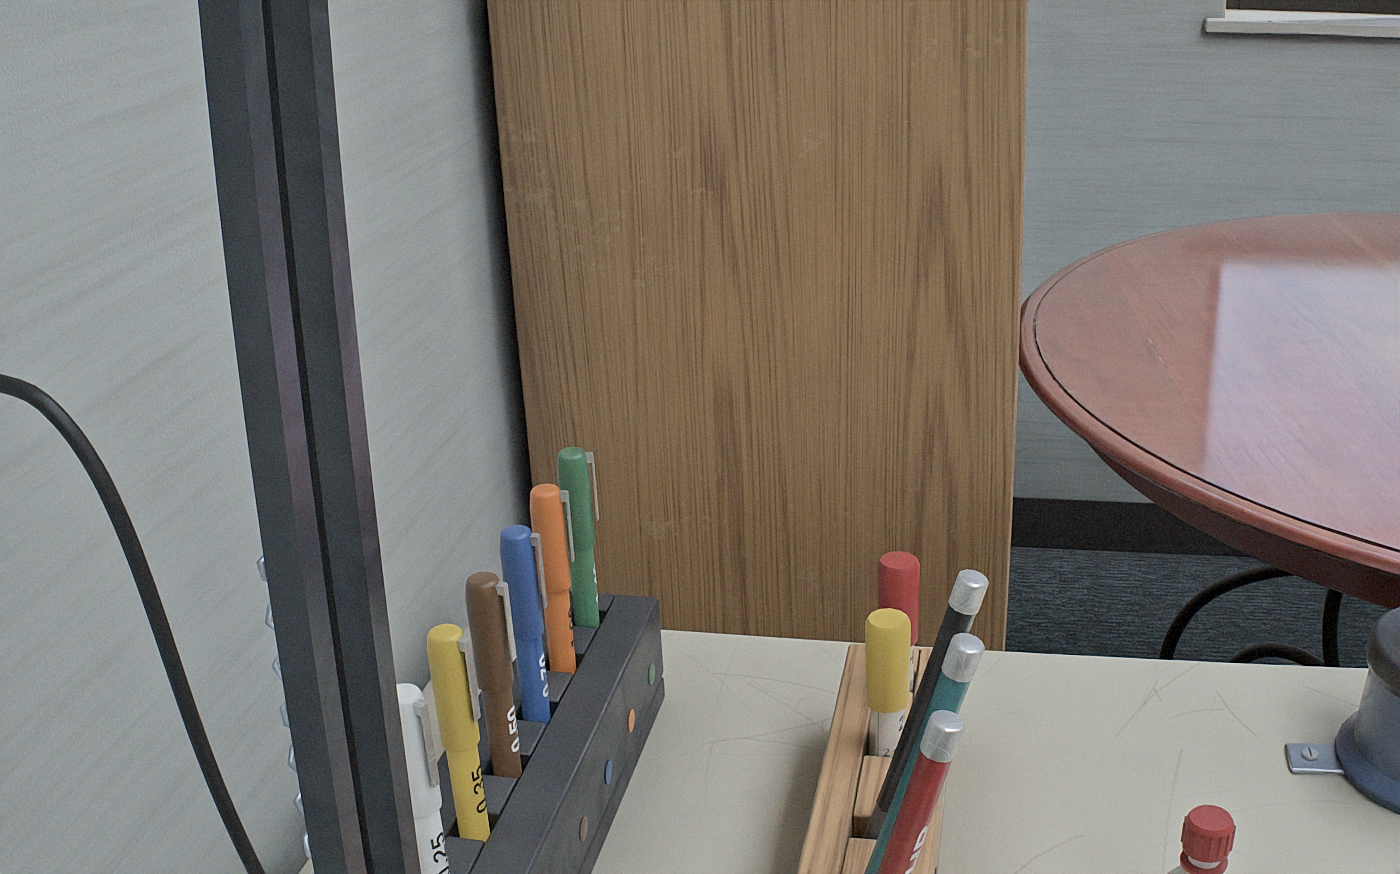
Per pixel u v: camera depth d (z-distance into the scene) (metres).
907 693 0.582
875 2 0.745
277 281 0.254
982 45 0.742
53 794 0.459
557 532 0.618
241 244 0.249
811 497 0.866
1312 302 1.502
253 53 0.241
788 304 0.821
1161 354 1.373
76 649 0.472
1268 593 2.406
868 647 0.574
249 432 0.261
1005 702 0.706
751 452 0.863
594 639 0.667
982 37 0.741
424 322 0.762
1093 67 2.261
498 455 0.884
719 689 0.730
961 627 0.495
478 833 0.538
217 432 0.560
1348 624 2.294
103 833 0.487
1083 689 0.712
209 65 0.239
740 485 0.873
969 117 0.759
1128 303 1.521
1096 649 2.278
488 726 0.567
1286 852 0.585
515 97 0.807
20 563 0.441
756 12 0.760
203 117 0.538
